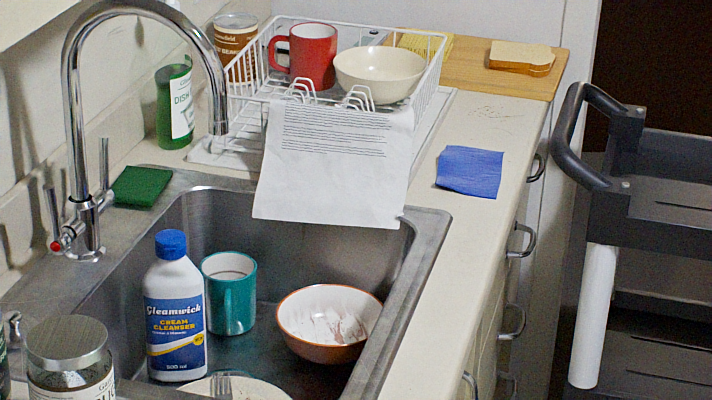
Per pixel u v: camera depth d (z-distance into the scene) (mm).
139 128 1844
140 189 1692
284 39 1986
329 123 1715
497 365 2313
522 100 2054
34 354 1151
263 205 1708
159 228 1651
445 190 1747
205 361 1601
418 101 1844
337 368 1639
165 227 1670
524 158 1851
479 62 2157
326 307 1720
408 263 1554
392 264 1697
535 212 2449
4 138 1492
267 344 1684
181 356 1576
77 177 1485
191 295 1536
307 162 1725
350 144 1714
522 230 2193
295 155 1729
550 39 2274
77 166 1478
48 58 1571
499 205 1711
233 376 1585
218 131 1399
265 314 1751
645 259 3389
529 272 2516
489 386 2210
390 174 1704
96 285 1485
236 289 1659
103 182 1567
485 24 2295
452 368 1357
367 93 1911
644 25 3803
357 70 2018
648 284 3270
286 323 1676
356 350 1600
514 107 2026
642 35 3819
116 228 1610
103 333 1185
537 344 2581
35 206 1557
